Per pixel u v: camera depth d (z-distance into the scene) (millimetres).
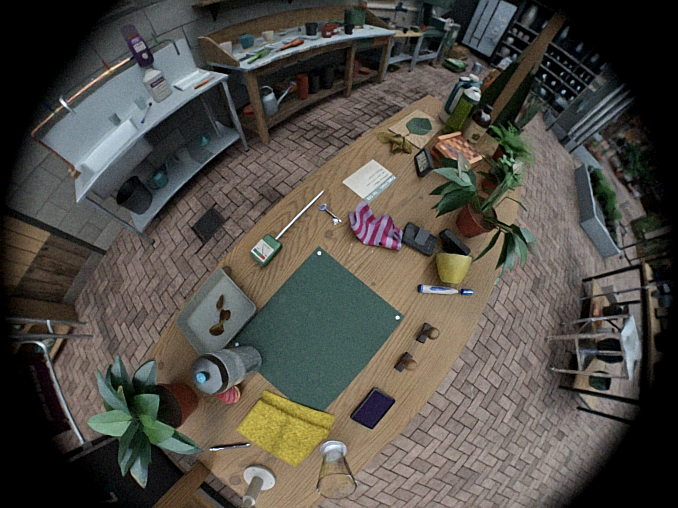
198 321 459
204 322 460
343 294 507
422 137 700
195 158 1472
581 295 1535
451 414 1168
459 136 646
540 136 2624
